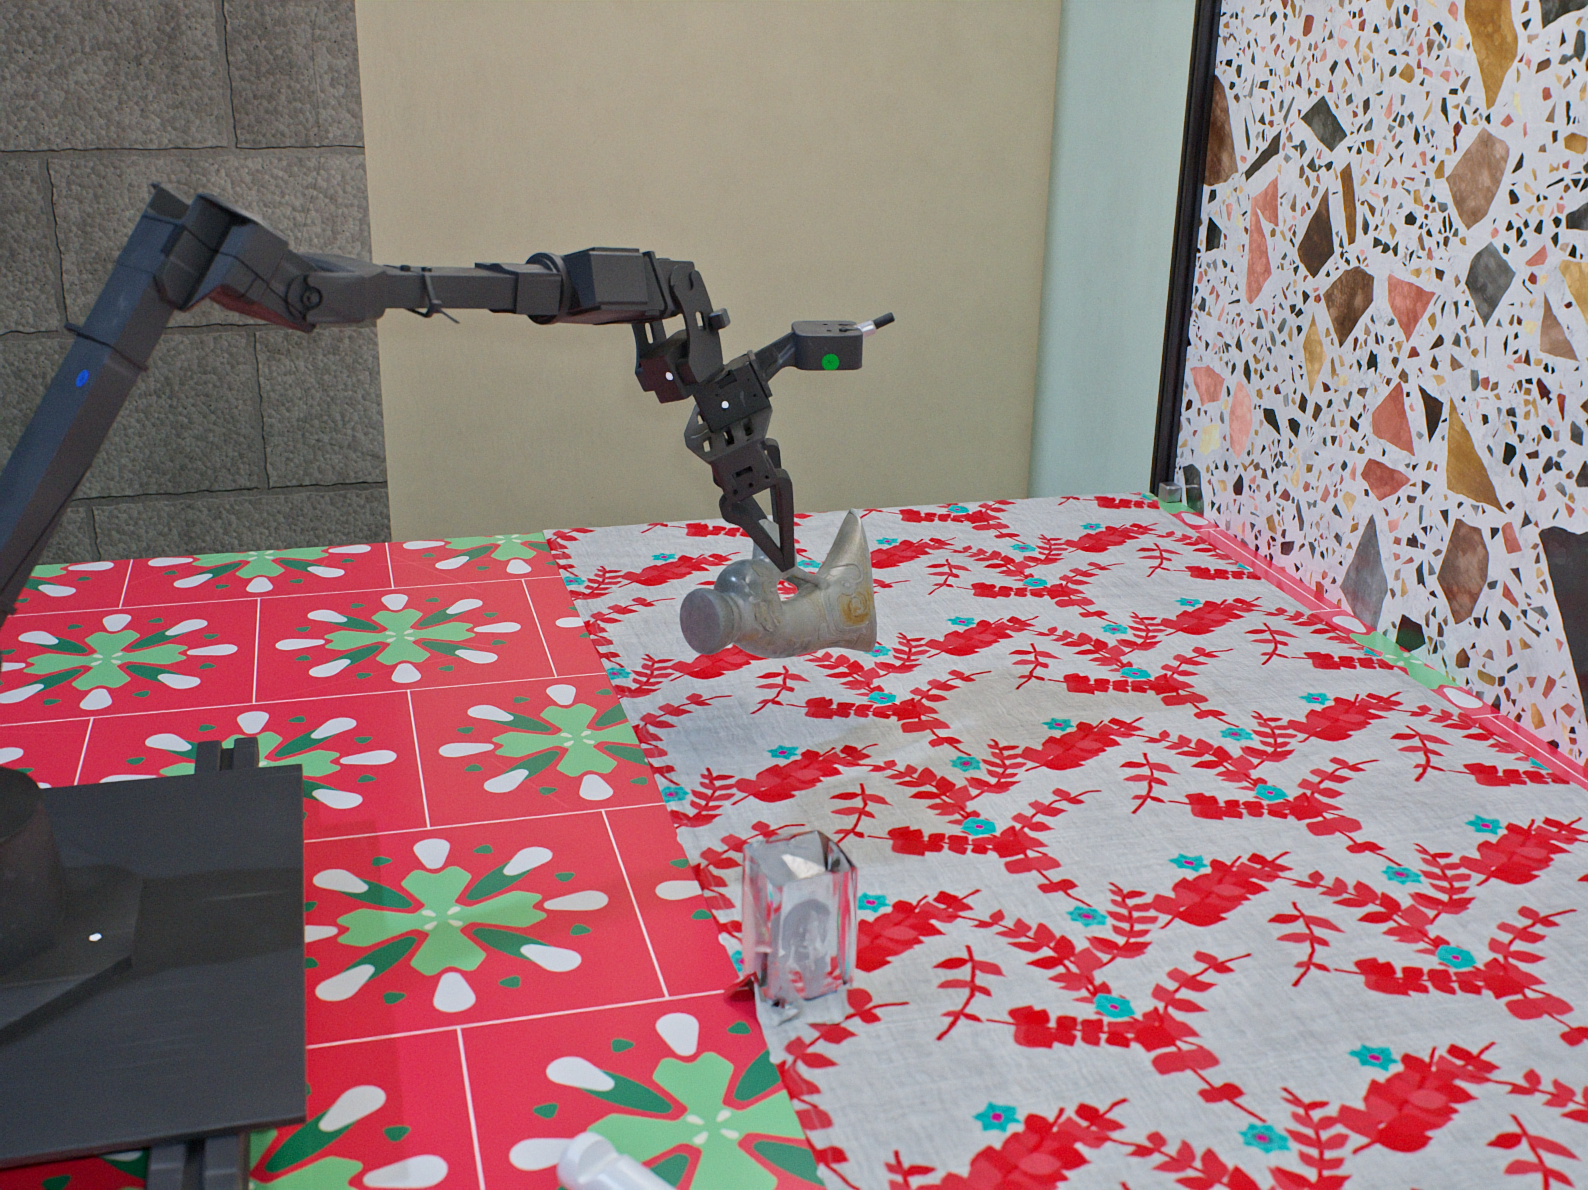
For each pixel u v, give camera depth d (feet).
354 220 6.670
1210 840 3.874
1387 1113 2.985
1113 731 4.396
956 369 7.561
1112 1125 2.936
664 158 6.905
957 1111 2.966
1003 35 7.100
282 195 6.569
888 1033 3.171
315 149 6.543
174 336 6.641
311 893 3.594
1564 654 4.304
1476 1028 3.224
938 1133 2.911
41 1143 2.614
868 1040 3.150
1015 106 7.218
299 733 4.299
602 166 6.851
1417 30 4.681
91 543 6.828
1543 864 3.804
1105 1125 2.937
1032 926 3.524
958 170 7.249
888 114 7.086
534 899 3.590
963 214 7.322
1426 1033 3.206
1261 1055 3.133
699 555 5.566
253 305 3.043
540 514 7.282
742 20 6.799
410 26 6.482
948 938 3.476
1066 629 5.036
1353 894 3.668
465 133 6.668
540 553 5.563
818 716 4.445
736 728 4.369
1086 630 5.032
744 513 3.985
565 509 7.304
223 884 3.325
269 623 4.965
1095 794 4.072
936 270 7.377
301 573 5.350
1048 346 7.510
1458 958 3.445
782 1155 2.856
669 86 6.812
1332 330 5.187
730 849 3.794
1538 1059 3.138
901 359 7.475
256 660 4.716
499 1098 2.980
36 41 6.168
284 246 3.049
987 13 7.050
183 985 3.008
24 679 4.569
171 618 4.986
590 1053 3.104
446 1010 3.217
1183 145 5.852
